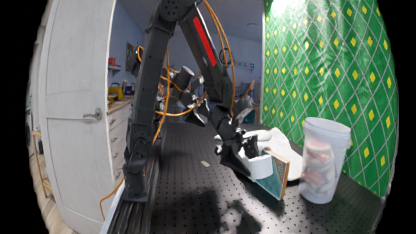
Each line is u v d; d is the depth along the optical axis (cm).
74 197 81.8
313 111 77.5
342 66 52.8
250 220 36.3
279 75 111.7
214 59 44.9
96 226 89.2
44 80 59.9
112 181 89.7
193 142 87.8
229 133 45.8
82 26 69.6
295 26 88.2
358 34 38.3
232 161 43.1
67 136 76.3
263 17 125.7
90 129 82.2
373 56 30.3
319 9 63.2
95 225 88.8
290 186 49.4
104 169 87.2
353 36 42.3
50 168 69.8
